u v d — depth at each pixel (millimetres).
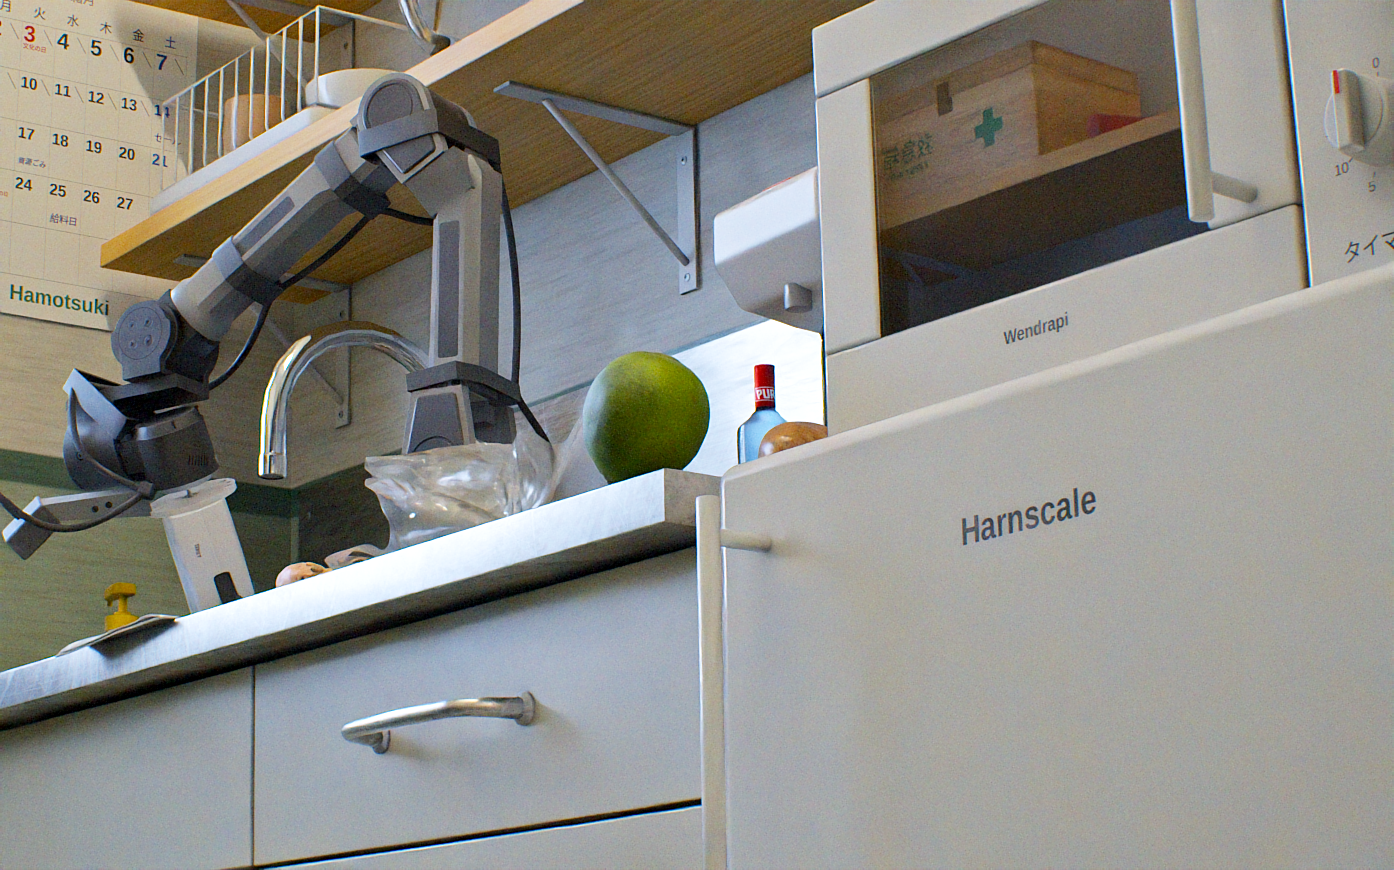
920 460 1348
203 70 3005
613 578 1595
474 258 2094
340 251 2800
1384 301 1124
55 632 2758
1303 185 1265
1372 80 1212
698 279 2418
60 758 2161
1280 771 1134
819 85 1558
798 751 1391
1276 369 1168
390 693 1774
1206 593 1183
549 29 2235
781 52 2287
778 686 1411
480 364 2078
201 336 2208
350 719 1809
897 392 1470
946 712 1307
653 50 2282
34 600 2752
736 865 1417
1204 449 1196
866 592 1366
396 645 1776
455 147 2104
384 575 1723
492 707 1637
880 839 1331
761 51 2285
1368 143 1209
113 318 2871
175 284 2924
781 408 2301
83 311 2852
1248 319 1187
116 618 2692
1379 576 1106
